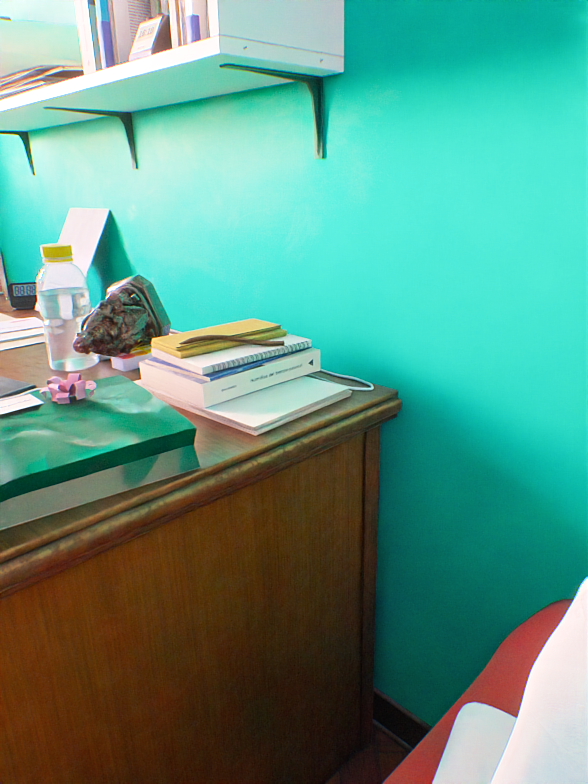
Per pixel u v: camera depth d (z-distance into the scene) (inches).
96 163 56.83
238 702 33.75
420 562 40.16
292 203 40.01
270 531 32.28
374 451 37.11
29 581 21.99
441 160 31.54
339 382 37.92
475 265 31.71
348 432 32.89
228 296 47.60
